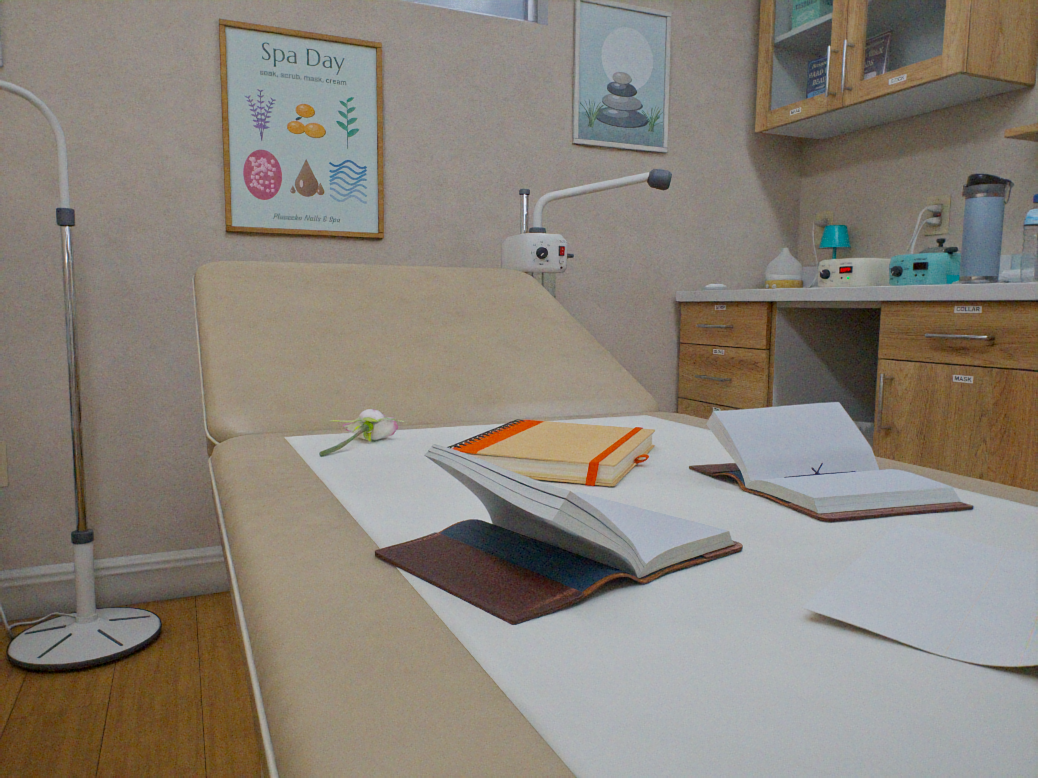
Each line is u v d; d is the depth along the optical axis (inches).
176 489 86.32
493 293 60.92
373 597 16.98
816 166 114.62
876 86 90.43
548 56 98.93
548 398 47.17
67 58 78.18
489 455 29.07
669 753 11.13
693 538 19.35
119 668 70.23
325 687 13.12
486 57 95.65
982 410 69.24
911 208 100.18
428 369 47.80
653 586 17.71
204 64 83.18
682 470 30.35
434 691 12.88
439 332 52.82
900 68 87.41
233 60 84.06
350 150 89.97
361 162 90.61
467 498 25.68
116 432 83.34
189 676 68.78
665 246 108.88
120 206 81.35
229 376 43.09
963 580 18.14
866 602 16.35
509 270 66.43
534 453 28.92
